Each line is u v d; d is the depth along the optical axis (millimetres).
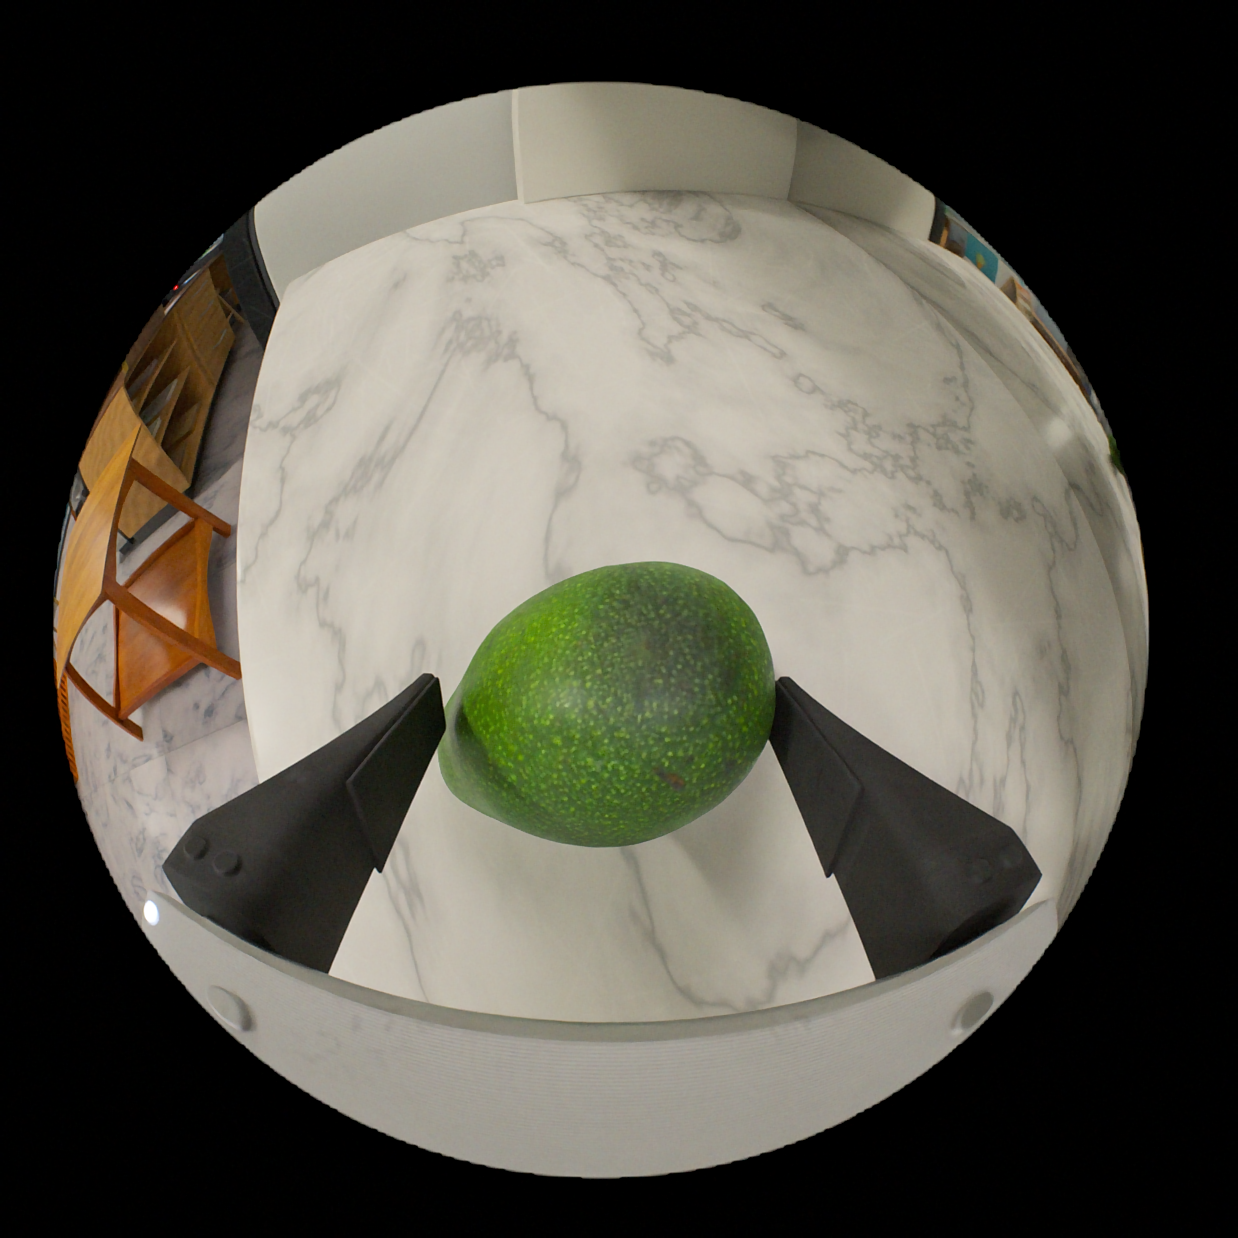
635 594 90
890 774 65
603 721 81
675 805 85
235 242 230
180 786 957
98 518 569
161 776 959
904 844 51
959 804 54
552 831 95
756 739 87
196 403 1365
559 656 87
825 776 76
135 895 745
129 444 642
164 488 875
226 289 1541
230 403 1460
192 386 1268
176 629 840
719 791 88
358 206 319
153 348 850
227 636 1113
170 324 831
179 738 1005
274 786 59
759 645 91
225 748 1007
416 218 382
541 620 94
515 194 400
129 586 1027
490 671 97
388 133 191
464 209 397
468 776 105
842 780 70
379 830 73
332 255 373
